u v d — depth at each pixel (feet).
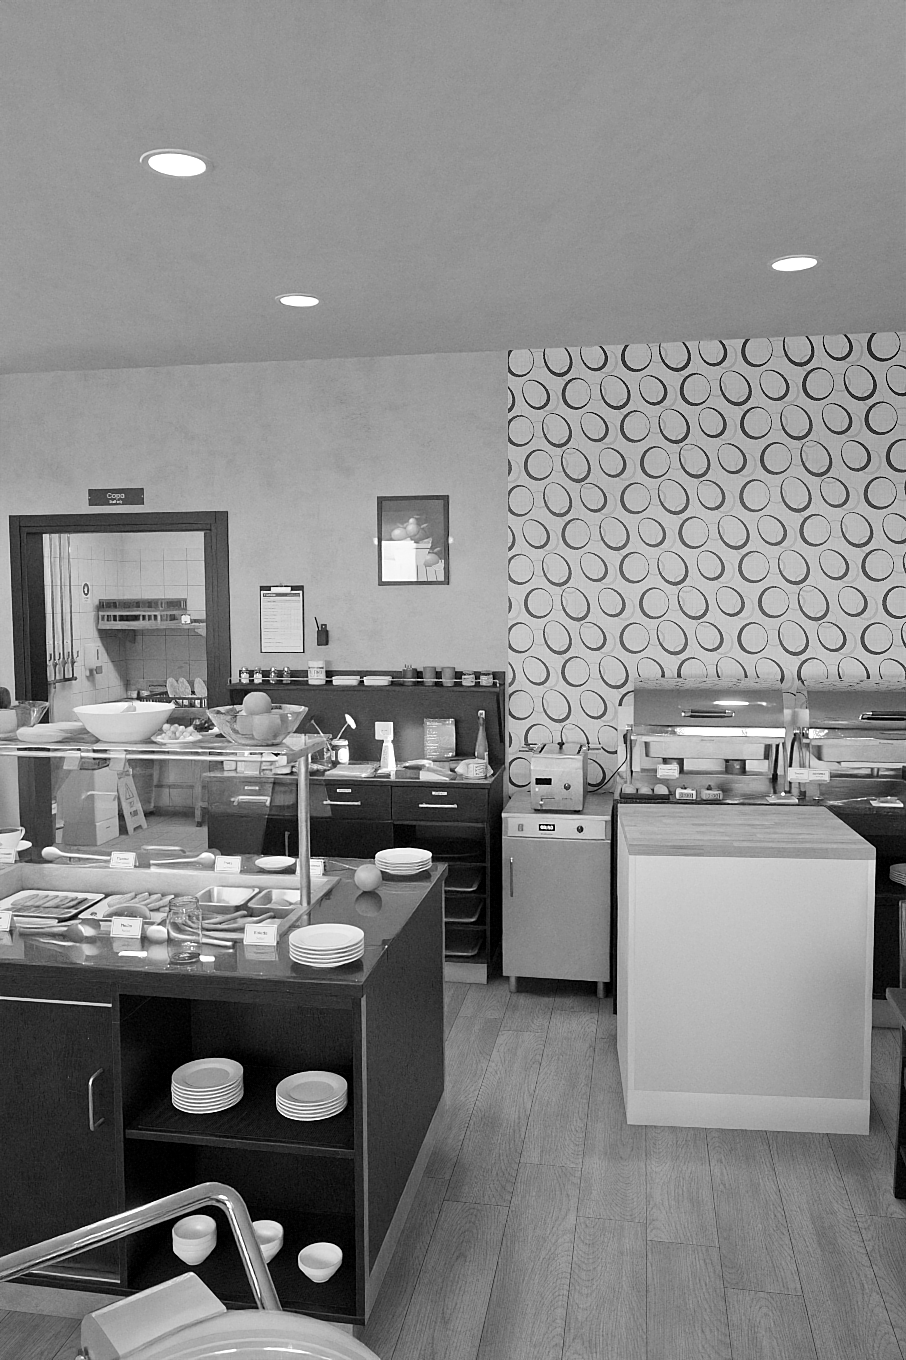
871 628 15.457
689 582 15.874
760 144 8.728
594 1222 9.589
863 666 15.515
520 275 12.304
